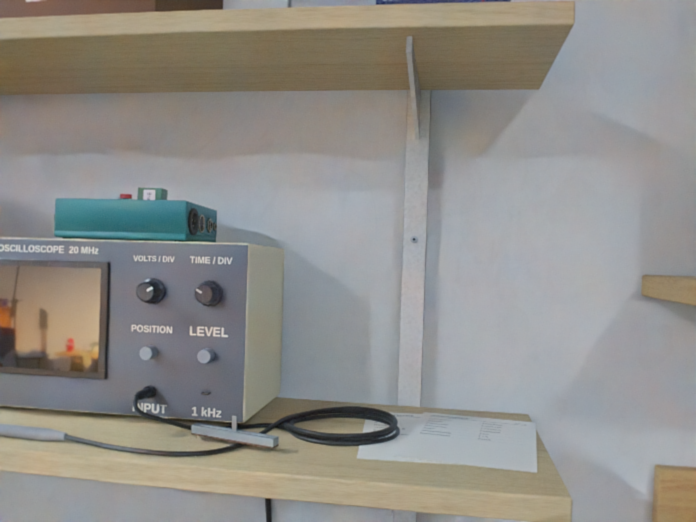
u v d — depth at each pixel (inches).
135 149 29.15
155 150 29.00
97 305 21.90
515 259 26.55
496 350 26.67
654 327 25.70
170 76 24.95
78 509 29.60
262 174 28.22
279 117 28.10
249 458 18.62
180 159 28.81
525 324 26.49
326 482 17.17
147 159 29.06
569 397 26.21
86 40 20.83
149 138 29.04
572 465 26.19
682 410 25.53
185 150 28.77
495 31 18.88
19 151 30.06
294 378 28.00
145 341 21.78
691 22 25.46
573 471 26.18
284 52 21.55
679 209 25.55
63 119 29.71
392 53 21.29
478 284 26.78
